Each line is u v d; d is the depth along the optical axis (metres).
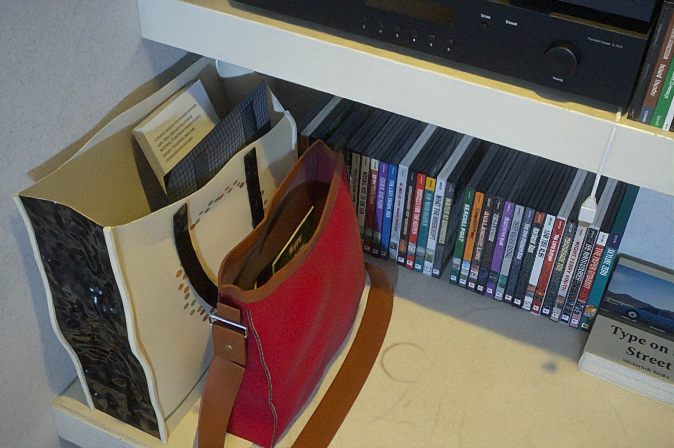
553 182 1.208
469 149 1.259
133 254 0.920
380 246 1.337
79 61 0.952
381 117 1.312
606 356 1.167
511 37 0.841
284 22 0.955
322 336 1.065
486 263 1.260
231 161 1.060
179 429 1.095
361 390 1.159
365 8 0.894
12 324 0.994
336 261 1.089
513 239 1.211
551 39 0.823
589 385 1.181
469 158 1.242
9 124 0.882
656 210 1.258
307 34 0.937
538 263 1.218
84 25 0.940
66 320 0.991
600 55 0.811
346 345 1.217
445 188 1.214
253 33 0.963
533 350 1.225
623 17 0.813
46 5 0.875
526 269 1.232
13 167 0.909
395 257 1.338
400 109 0.936
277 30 0.946
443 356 1.209
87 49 0.958
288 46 0.952
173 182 0.974
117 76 1.025
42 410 1.109
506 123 0.887
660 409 1.156
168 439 1.083
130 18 1.012
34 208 0.899
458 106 0.900
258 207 1.140
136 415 1.079
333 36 0.936
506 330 1.251
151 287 0.962
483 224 1.219
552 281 1.226
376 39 0.911
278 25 0.949
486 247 1.242
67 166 0.954
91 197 1.012
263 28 0.953
